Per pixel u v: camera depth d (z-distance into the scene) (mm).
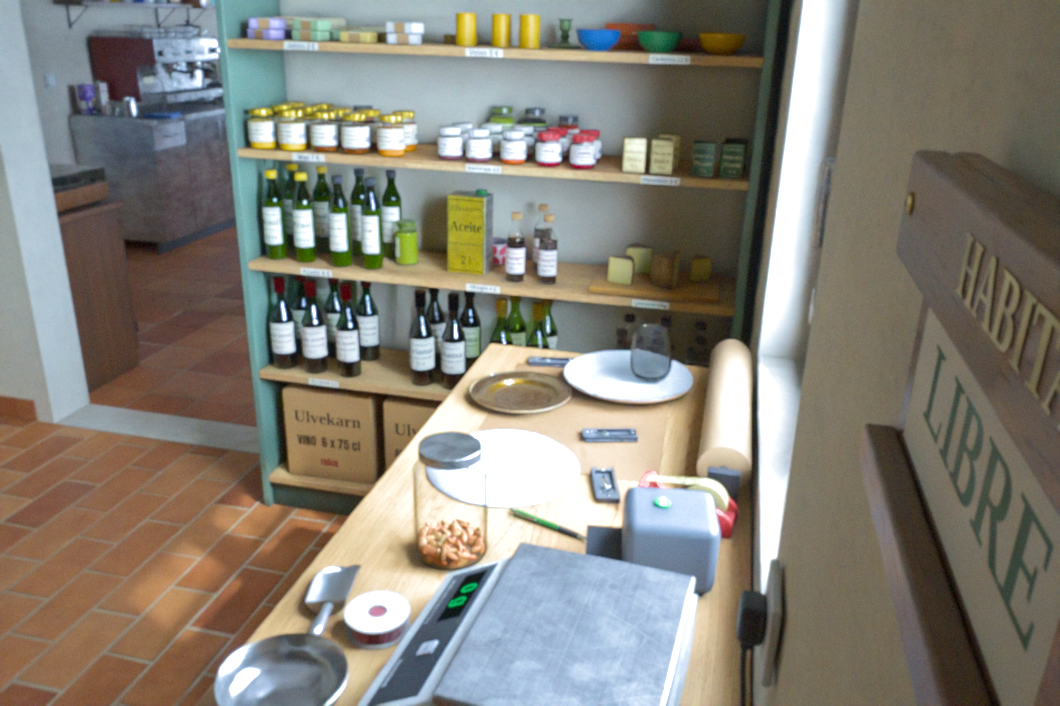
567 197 2630
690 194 2540
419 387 2657
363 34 2325
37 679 2149
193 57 6036
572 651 892
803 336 1712
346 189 2794
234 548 2693
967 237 214
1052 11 255
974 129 326
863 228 564
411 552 1227
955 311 218
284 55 2687
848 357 570
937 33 409
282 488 2906
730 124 2446
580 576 1012
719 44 2141
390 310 2909
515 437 1513
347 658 1023
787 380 1624
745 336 2666
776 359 1724
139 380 3883
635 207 2592
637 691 841
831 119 1562
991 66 313
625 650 895
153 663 2216
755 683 978
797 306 1694
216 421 3523
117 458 3208
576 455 1511
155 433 3404
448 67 2579
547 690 839
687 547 1114
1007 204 204
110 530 2770
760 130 2134
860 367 521
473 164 2342
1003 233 186
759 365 1695
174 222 5856
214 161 6227
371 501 1353
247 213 2583
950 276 226
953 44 374
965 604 221
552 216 2411
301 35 2372
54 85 5483
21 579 2525
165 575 2556
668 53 2204
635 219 2604
